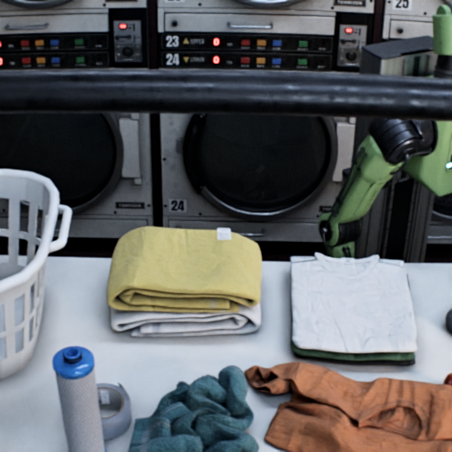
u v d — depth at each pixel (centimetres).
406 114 56.5
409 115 56.6
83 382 130.9
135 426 147.3
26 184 177.6
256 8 296.2
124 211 342.0
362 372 165.1
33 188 176.7
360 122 205.9
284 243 349.7
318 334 166.9
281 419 150.2
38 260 149.3
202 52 305.2
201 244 182.4
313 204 339.1
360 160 190.4
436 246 349.7
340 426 143.2
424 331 176.1
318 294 179.4
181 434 140.3
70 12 297.2
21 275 145.2
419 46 199.1
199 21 298.5
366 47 196.7
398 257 228.0
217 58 306.3
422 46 199.2
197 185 328.9
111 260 197.8
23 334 158.2
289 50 304.3
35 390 158.8
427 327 177.3
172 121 320.4
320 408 149.2
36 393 158.1
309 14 296.9
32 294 184.8
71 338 172.9
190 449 138.3
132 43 300.2
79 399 132.4
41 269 160.2
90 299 184.6
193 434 143.9
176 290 168.2
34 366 164.9
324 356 164.8
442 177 192.0
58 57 306.0
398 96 55.8
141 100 56.1
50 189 171.4
